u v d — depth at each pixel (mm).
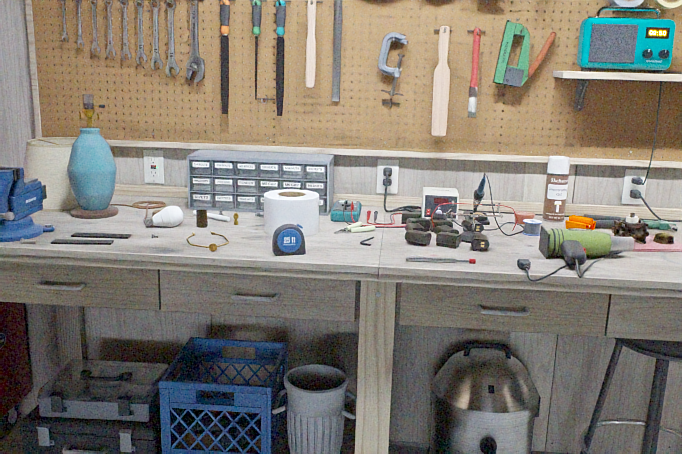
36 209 1934
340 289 1756
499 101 2219
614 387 2441
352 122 2277
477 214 1925
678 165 2211
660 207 2277
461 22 2172
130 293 1811
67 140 2328
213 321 2519
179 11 2241
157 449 2100
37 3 2276
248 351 2535
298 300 1773
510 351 2444
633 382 2430
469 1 2177
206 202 2231
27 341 2607
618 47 2045
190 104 2311
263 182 2179
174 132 2339
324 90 2260
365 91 2249
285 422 2365
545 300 1714
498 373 2169
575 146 2231
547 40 2127
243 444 2097
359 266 1684
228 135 2325
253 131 2314
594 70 2170
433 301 1741
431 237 1888
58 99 2347
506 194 2312
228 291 1784
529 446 2230
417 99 2240
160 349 2565
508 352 2246
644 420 2461
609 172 2265
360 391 1819
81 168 2025
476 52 2138
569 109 2205
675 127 2189
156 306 1813
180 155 2381
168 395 2036
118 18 2265
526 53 2136
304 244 1752
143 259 1731
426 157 2277
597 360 2423
